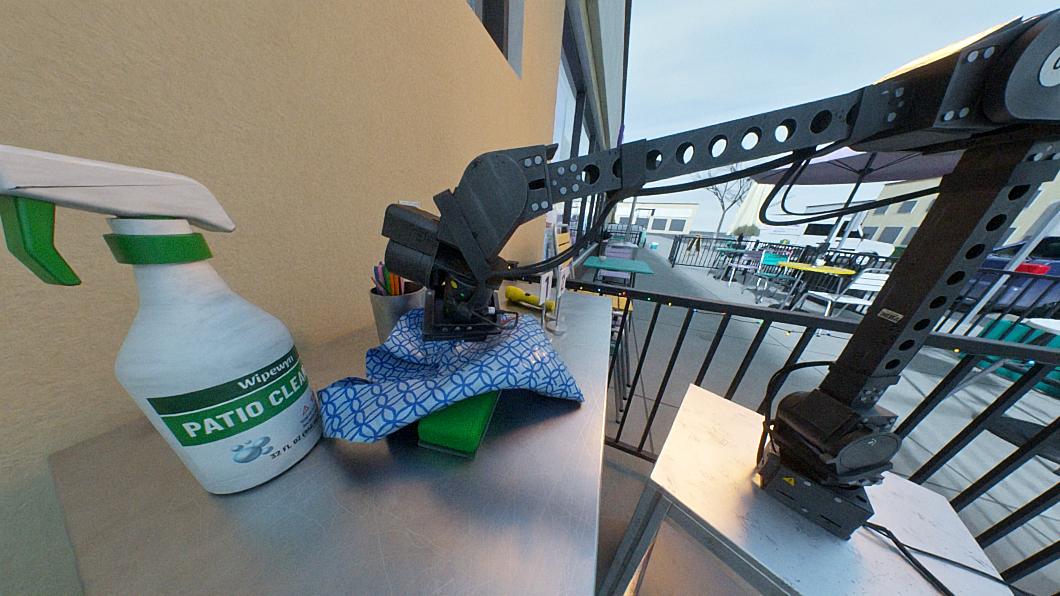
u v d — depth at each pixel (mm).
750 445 438
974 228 202
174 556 155
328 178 419
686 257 8962
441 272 229
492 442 250
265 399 185
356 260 493
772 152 183
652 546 644
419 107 566
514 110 997
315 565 156
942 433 1346
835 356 2163
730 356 2076
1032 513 584
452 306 249
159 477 199
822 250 2960
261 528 172
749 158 185
